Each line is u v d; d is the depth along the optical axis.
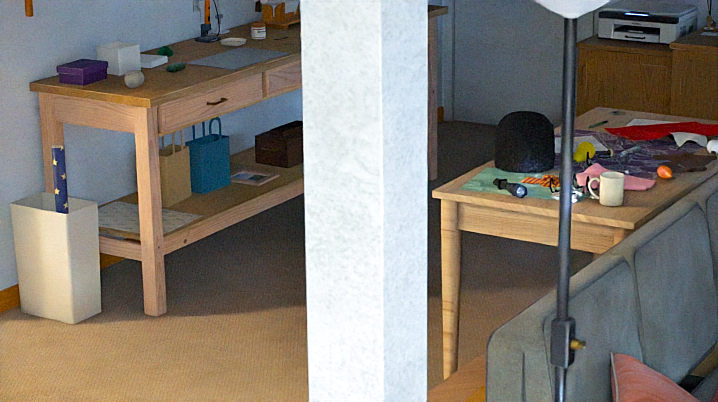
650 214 4.886
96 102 6.039
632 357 3.918
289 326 6.015
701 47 7.536
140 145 5.948
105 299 6.328
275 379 5.518
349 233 3.004
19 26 6.072
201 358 5.713
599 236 4.896
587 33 8.600
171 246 6.194
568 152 2.978
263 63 6.442
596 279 3.963
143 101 5.844
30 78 6.167
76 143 6.459
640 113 6.155
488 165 5.432
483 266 6.671
